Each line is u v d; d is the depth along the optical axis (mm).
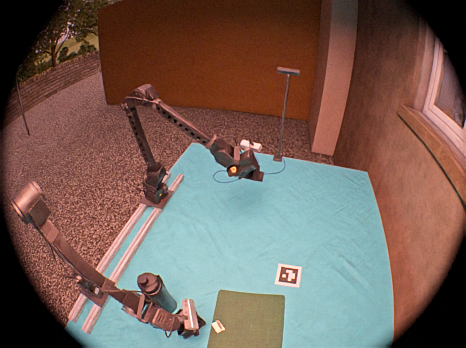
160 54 3674
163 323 403
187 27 3262
